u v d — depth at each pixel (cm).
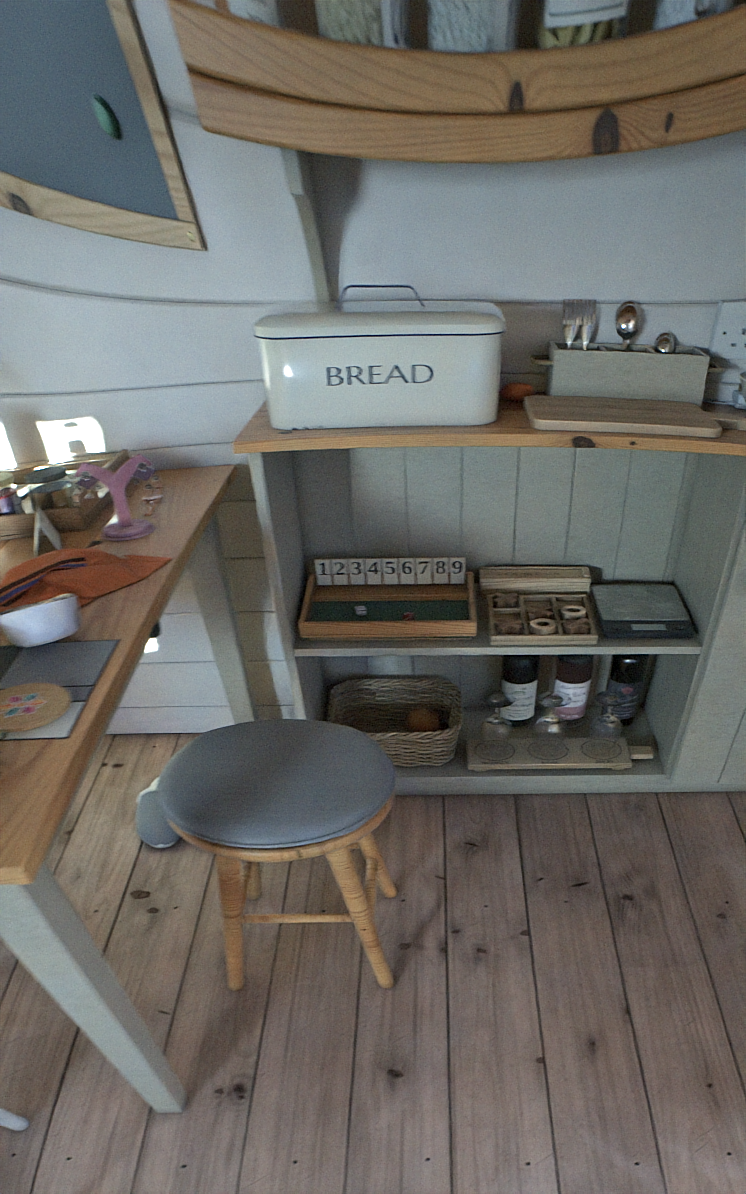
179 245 118.3
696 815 187.3
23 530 126.3
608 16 100.7
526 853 178.5
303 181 104.6
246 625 182.2
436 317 105.6
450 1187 127.4
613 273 122.0
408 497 156.9
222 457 148.8
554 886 171.7
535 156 100.7
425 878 173.2
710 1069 141.9
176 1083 132.6
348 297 123.7
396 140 99.9
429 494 156.5
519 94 98.6
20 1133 132.6
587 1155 131.1
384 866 158.9
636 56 98.2
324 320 105.4
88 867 174.9
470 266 120.8
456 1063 142.4
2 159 116.3
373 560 163.0
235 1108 136.4
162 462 148.6
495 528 163.0
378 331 106.3
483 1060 142.9
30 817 79.0
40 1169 128.4
